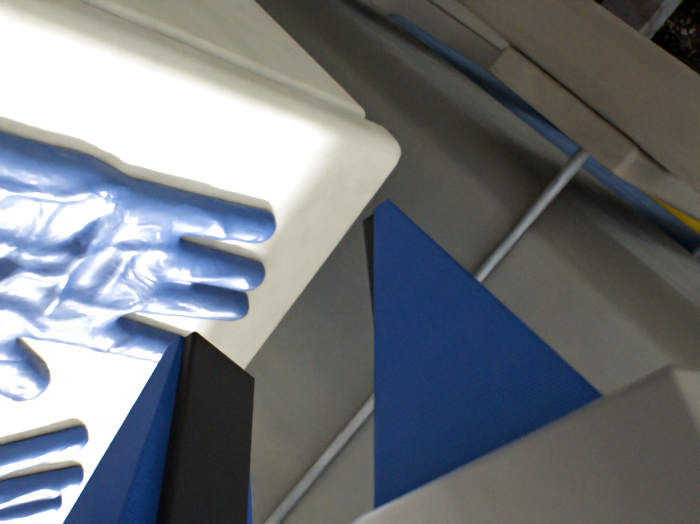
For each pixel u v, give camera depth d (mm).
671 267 511
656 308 423
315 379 556
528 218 460
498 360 52
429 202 513
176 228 323
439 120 522
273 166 345
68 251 298
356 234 548
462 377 53
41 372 338
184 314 366
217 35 340
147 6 307
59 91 257
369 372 528
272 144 335
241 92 307
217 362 92
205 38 323
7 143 253
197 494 77
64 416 381
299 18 606
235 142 321
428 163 517
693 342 409
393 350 61
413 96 538
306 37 598
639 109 387
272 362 584
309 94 373
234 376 94
